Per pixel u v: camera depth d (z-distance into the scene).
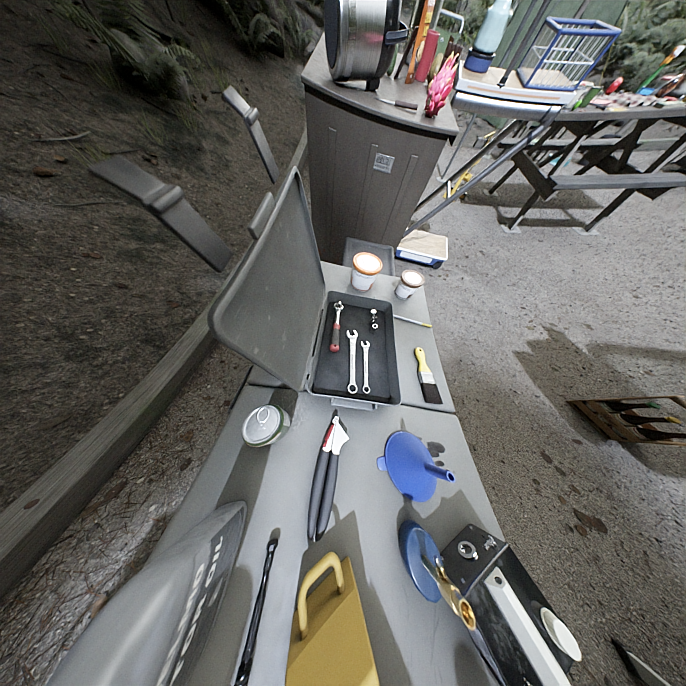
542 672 0.267
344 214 1.274
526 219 3.095
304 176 2.751
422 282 0.622
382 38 0.946
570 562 1.014
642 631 0.972
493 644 0.271
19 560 0.752
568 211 3.306
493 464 1.144
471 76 1.387
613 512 1.156
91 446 0.833
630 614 0.986
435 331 1.657
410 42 1.165
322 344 0.470
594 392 1.547
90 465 0.810
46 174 1.587
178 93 2.486
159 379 0.972
